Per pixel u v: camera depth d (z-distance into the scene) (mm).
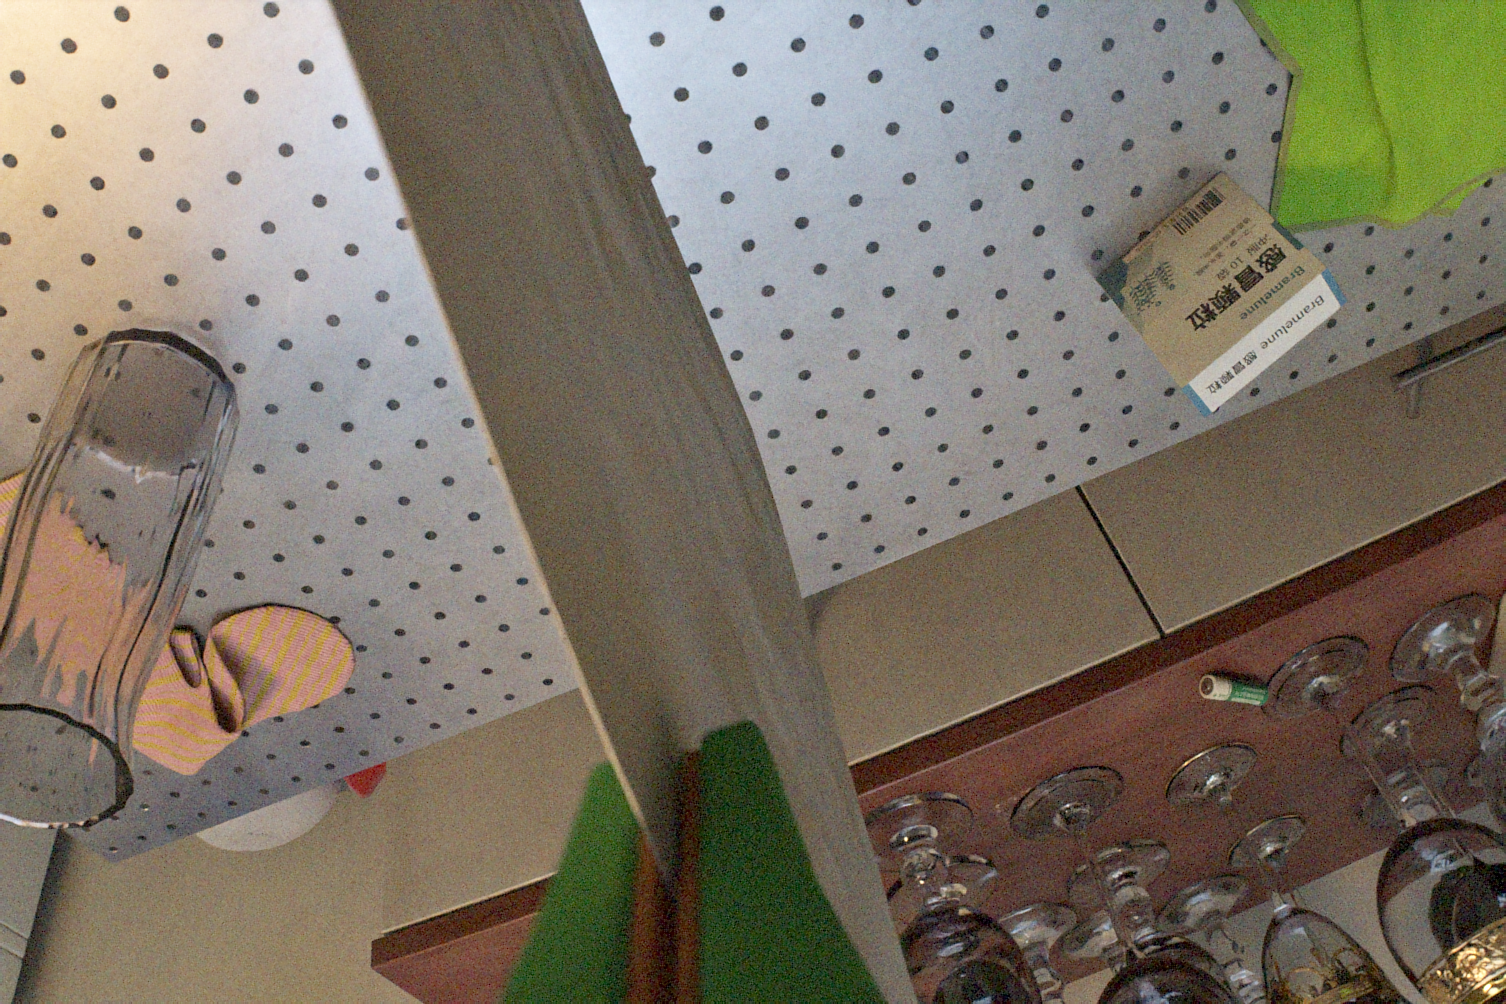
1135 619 693
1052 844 766
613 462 85
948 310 539
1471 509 651
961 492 615
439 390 513
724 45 438
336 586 574
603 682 55
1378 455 705
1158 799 758
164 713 599
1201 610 679
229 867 1407
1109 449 617
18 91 388
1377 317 593
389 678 624
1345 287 575
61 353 460
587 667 53
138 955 1354
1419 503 669
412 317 487
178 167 422
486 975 741
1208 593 686
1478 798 888
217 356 478
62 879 1506
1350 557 663
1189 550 713
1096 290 547
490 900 726
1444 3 455
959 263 524
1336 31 465
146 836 674
